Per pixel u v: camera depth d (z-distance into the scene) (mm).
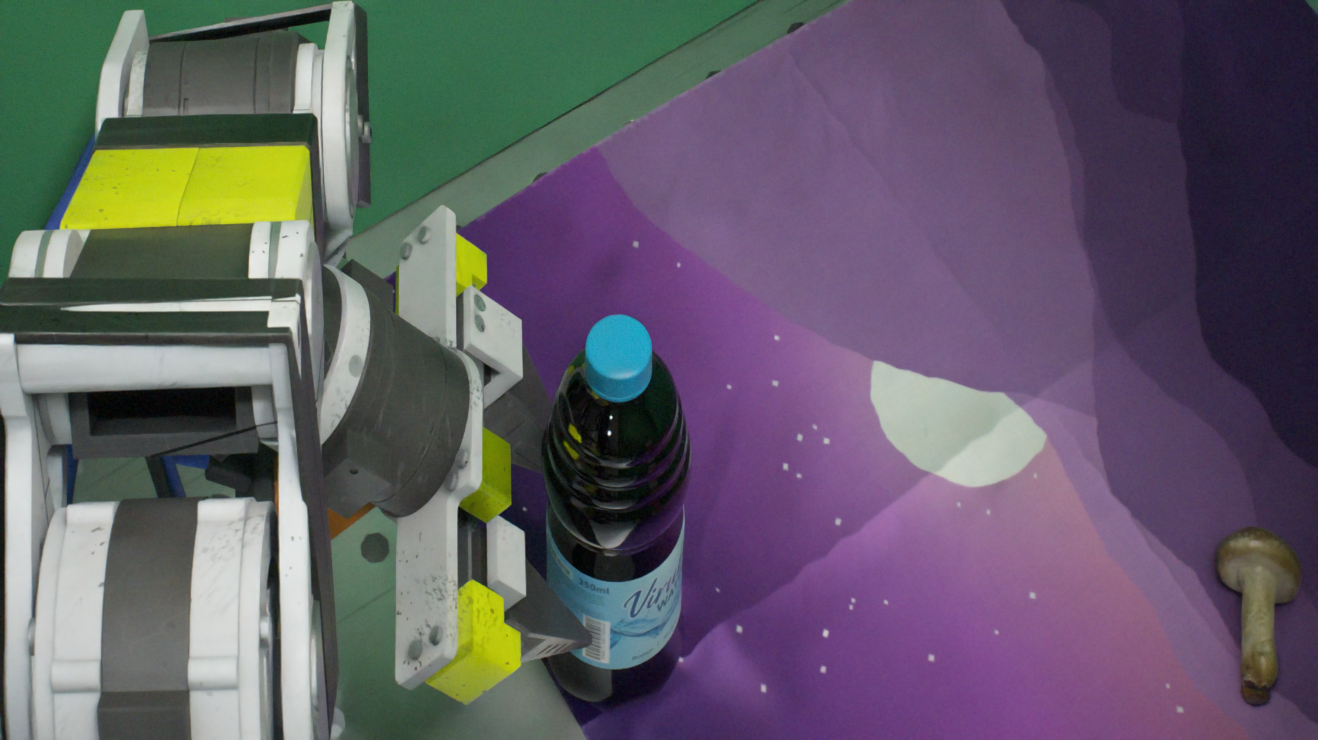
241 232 622
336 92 728
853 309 1047
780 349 1035
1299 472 997
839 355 1033
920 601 964
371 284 847
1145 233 1070
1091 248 1065
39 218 946
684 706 939
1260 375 1025
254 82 726
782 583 969
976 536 981
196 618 556
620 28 1100
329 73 731
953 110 1111
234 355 564
